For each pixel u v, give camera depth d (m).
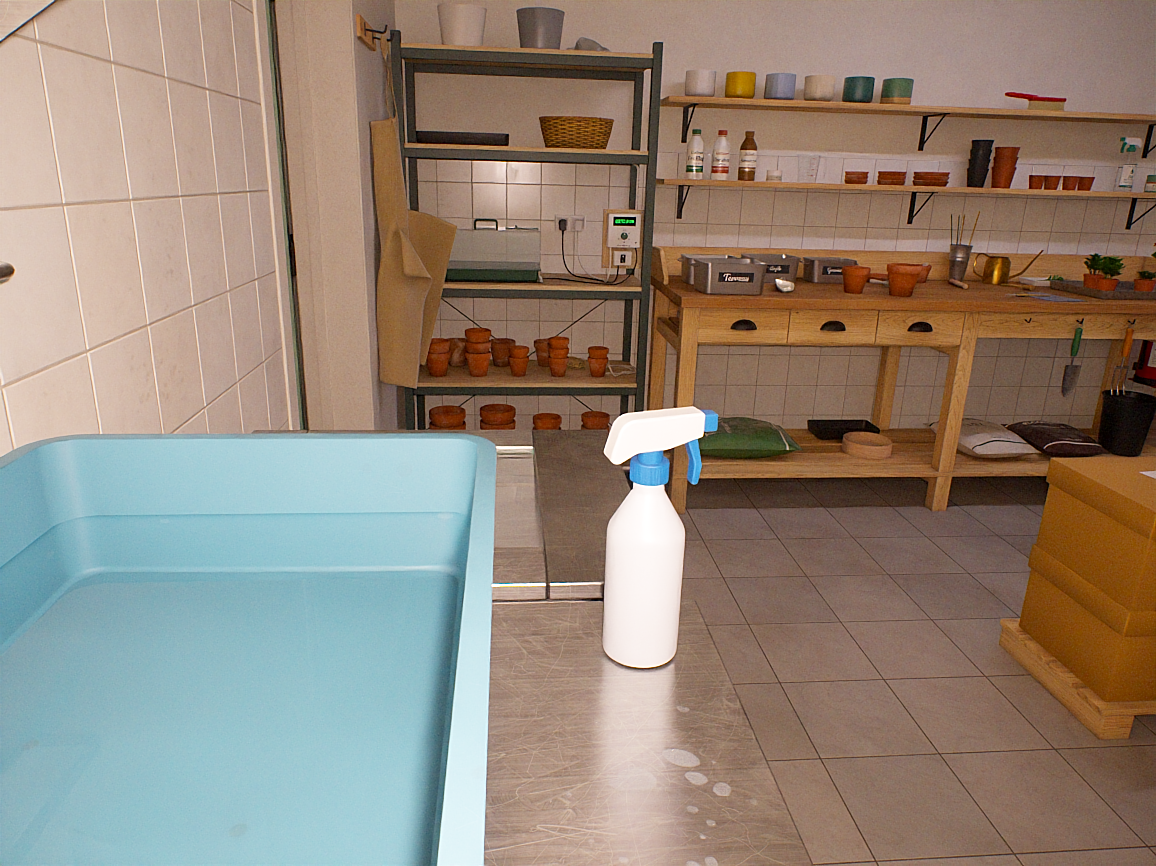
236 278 1.308
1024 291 3.408
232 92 1.290
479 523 0.551
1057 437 3.529
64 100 0.798
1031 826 1.724
